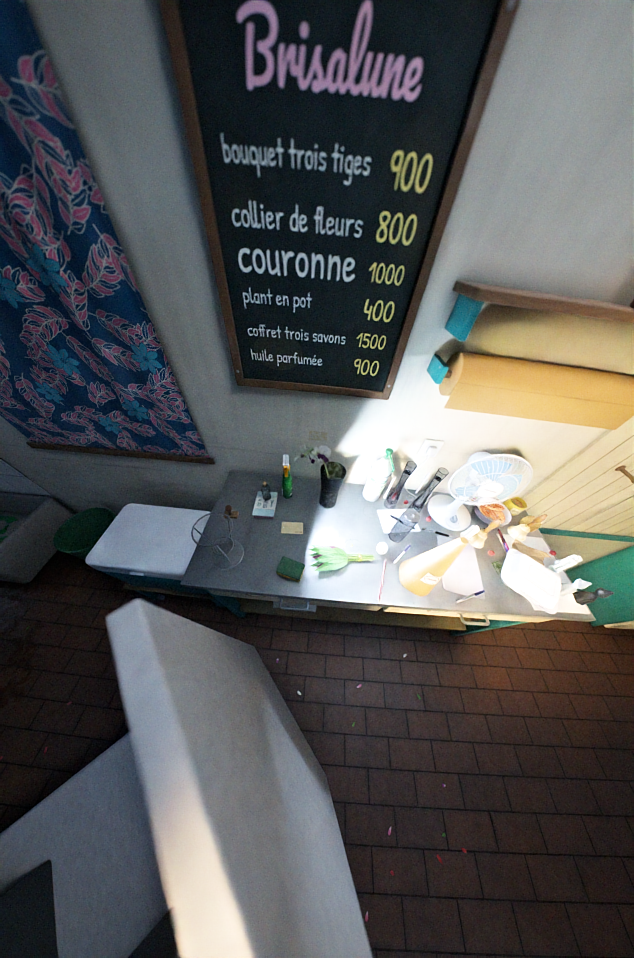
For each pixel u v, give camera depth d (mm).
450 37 300
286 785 470
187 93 346
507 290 450
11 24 311
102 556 1000
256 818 294
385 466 894
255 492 1049
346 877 471
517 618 879
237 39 313
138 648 307
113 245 499
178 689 306
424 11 288
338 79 332
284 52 318
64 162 410
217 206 447
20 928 505
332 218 451
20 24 310
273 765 470
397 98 341
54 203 451
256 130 374
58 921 556
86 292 575
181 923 181
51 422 941
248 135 378
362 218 447
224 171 411
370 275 517
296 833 377
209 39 314
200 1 293
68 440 1030
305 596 767
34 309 606
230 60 326
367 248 482
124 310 599
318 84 337
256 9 295
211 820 220
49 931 538
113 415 893
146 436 974
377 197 424
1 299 590
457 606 774
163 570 982
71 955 529
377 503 1055
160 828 212
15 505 1534
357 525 968
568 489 1022
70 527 1397
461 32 297
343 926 333
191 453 1043
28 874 597
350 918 371
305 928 250
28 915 526
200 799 227
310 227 463
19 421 947
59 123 376
